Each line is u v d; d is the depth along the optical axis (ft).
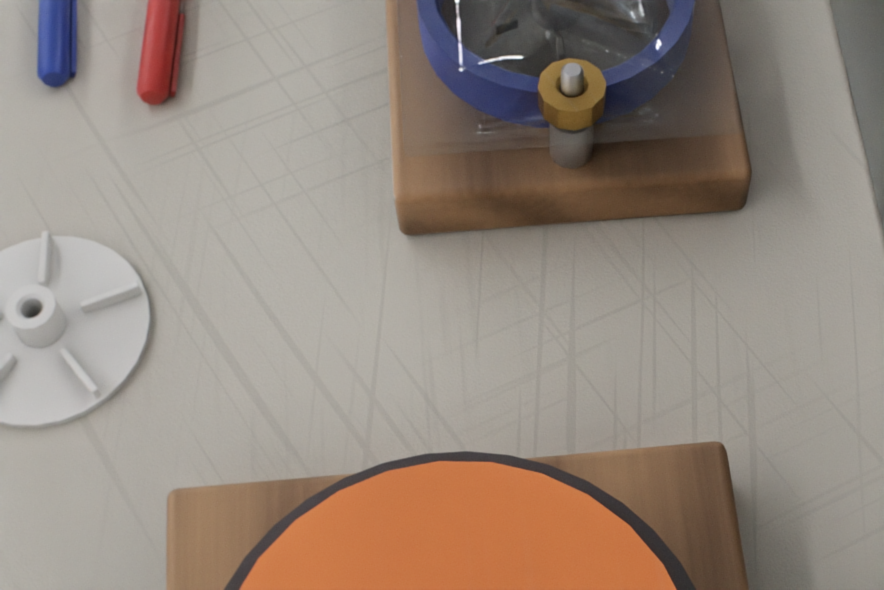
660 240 1.416
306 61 1.486
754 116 1.491
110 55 1.475
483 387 1.333
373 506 1.044
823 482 1.314
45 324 1.285
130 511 1.256
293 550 1.025
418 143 1.369
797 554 1.281
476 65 1.349
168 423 1.296
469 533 1.040
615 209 1.401
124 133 1.432
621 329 1.370
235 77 1.472
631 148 1.383
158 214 1.393
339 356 1.338
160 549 1.242
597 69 1.300
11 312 1.285
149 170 1.415
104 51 1.477
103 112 1.442
